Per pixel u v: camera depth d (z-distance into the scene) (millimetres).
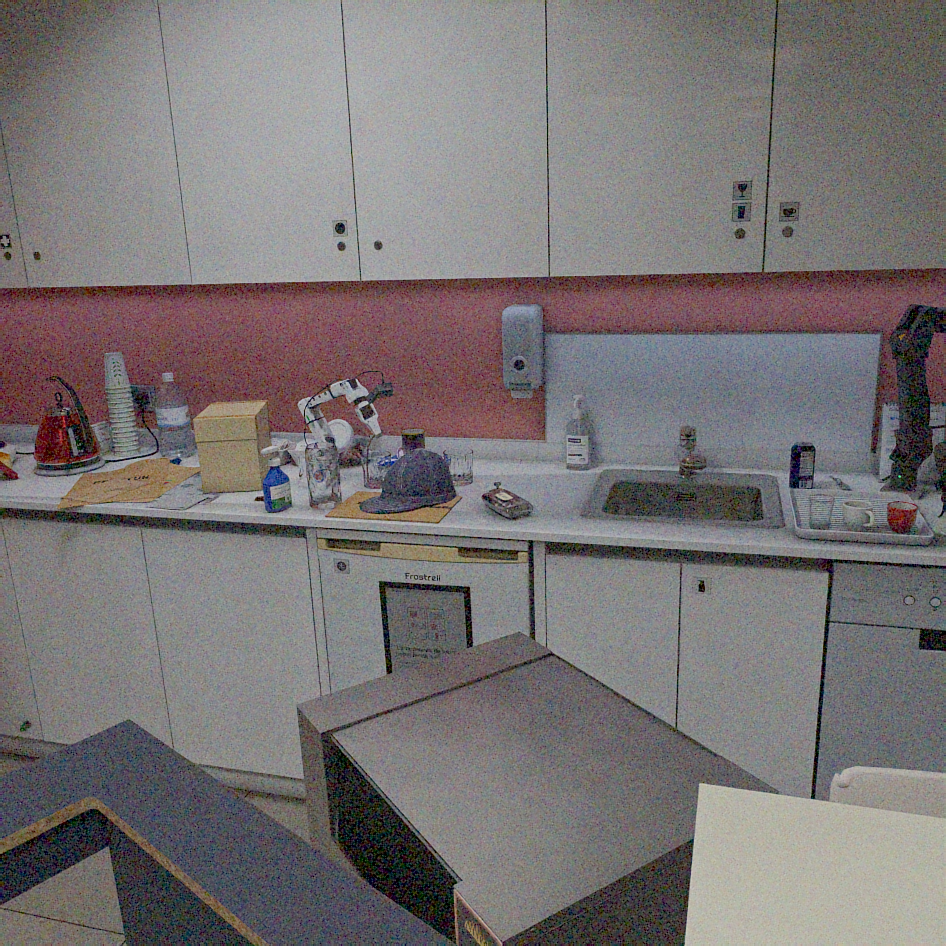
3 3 2350
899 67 1838
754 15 1883
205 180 2332
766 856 649
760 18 1882
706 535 1967
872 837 664
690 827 1261
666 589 2004
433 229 2201
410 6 2070
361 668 2278
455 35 2060
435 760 1452
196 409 2915
